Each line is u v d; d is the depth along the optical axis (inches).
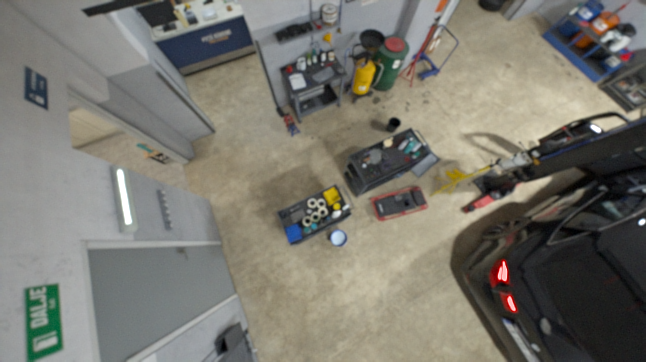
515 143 158.78
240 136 154.01
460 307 119.91
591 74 181.63
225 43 162.03
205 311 88.19
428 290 122.53
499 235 115.56
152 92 106.38
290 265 125.11
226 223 132.40
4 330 34.61
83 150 146.68
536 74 184.02
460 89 175.33
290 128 154.93
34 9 64.66
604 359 79.66
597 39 170.78
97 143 148.85
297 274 123.54
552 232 96.58
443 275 125.54
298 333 113.48
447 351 112.46
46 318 40.18
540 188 146.67
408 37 147.88
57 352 39.52
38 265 42.67
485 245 118.17
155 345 59.69
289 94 151.17
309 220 100.40
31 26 65.29
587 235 87.09
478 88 176.32
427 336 114.62
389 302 119.85
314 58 130.23
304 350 110.93
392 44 141.65
